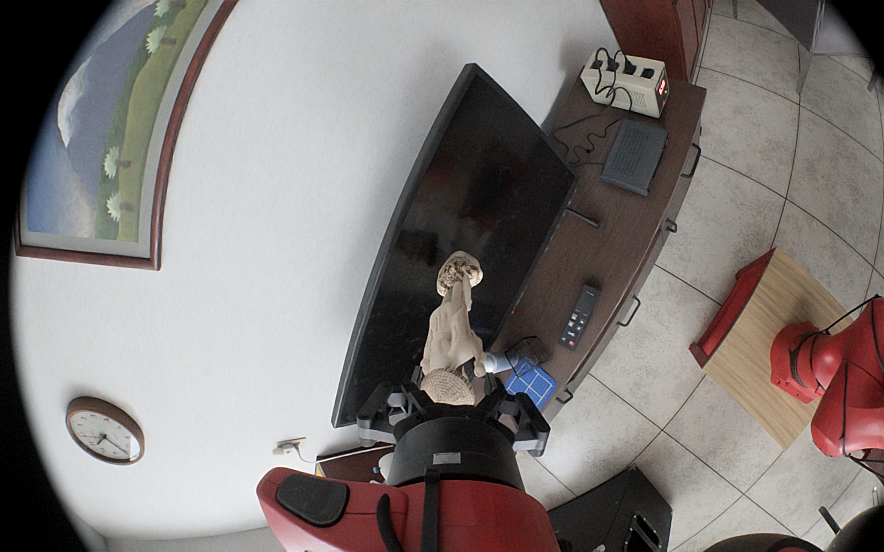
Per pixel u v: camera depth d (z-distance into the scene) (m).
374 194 0.560
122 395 0.253
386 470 0.784
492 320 0.693
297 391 0.671
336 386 0.771
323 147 0.430
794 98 0.424
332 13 0.276
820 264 0.468
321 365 0.692
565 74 0.702
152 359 0.318
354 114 0.431
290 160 0.399
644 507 0.696
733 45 0.574
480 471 0.100
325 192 0.482
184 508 0.446
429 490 0.078
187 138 0.239
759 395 0.393
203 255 0.355
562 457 1.168
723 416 0.720
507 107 0.376
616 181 0.578
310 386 0.697
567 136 0.699
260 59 0.254
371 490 0.081
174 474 0.404
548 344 0.711
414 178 0.353
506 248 0.573
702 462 0.735
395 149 0.532
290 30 0.254
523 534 0.066
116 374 0.238
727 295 0.772
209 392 0.459
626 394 1.018
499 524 0.068
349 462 0.931
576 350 0.658
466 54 0.488
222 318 0.433
